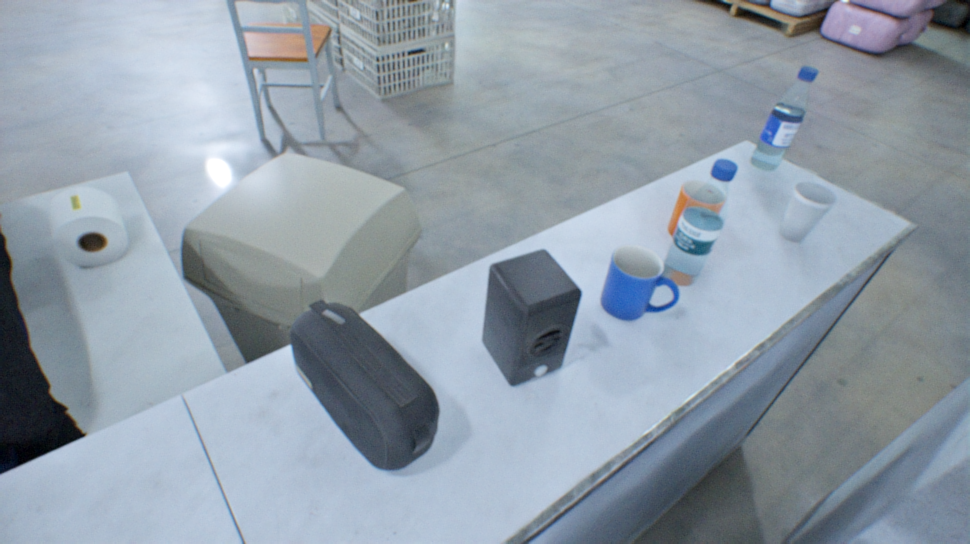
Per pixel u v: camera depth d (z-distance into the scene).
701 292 0.907
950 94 3.968
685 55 4.177
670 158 3.003
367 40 3.109
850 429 1.786
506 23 4.425
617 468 0.667
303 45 2.685
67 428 0.741
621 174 2.845
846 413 1.831
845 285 0.951
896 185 2.960
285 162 1.418
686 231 0.843
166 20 3.996
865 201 1.150
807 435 1.758
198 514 0.592
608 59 4.004
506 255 0.942
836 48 4.542
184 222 2.328
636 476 0.867
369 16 3.159
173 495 0.605
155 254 1.029
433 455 0.662
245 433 0.666
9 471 0.613
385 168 2.736
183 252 1.260
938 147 3.329
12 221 1.070
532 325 0.652
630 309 0.825
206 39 3.787
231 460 0.639
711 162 1.225
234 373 0.728
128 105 3.036
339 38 3.609
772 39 4.597
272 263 1.172
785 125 1.130
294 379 0.728
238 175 2.609
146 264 1.008
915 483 0.735
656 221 1.045
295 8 4.062
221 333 1.903
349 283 1.227
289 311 1.222
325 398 0.631
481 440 0.681
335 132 2.965
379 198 1.331
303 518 0.596
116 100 3.069
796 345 1.126
